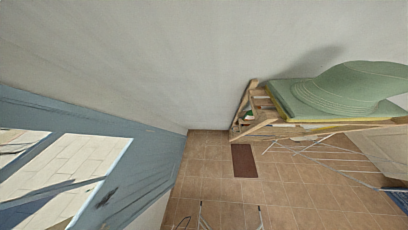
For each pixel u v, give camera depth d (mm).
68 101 406
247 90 471
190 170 1418
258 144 1621
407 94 507
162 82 467
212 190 1243
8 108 292
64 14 227
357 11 208
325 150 1486
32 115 329
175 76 423
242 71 384
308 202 1111
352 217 1013
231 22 232
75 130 425
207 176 1352
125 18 231
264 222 1029
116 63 363
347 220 1002
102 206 522
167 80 451
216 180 1313
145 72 404
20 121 309
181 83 470
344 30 241
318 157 1425
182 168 1444
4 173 289
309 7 204
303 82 323
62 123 391
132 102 696
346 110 239
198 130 1894
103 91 526
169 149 1200
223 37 265
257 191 1207
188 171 1411
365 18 218
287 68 363
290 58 322
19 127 308
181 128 1538
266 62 340
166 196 1123
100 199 513
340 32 246
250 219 1050
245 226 1019
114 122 580
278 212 1072
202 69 379
